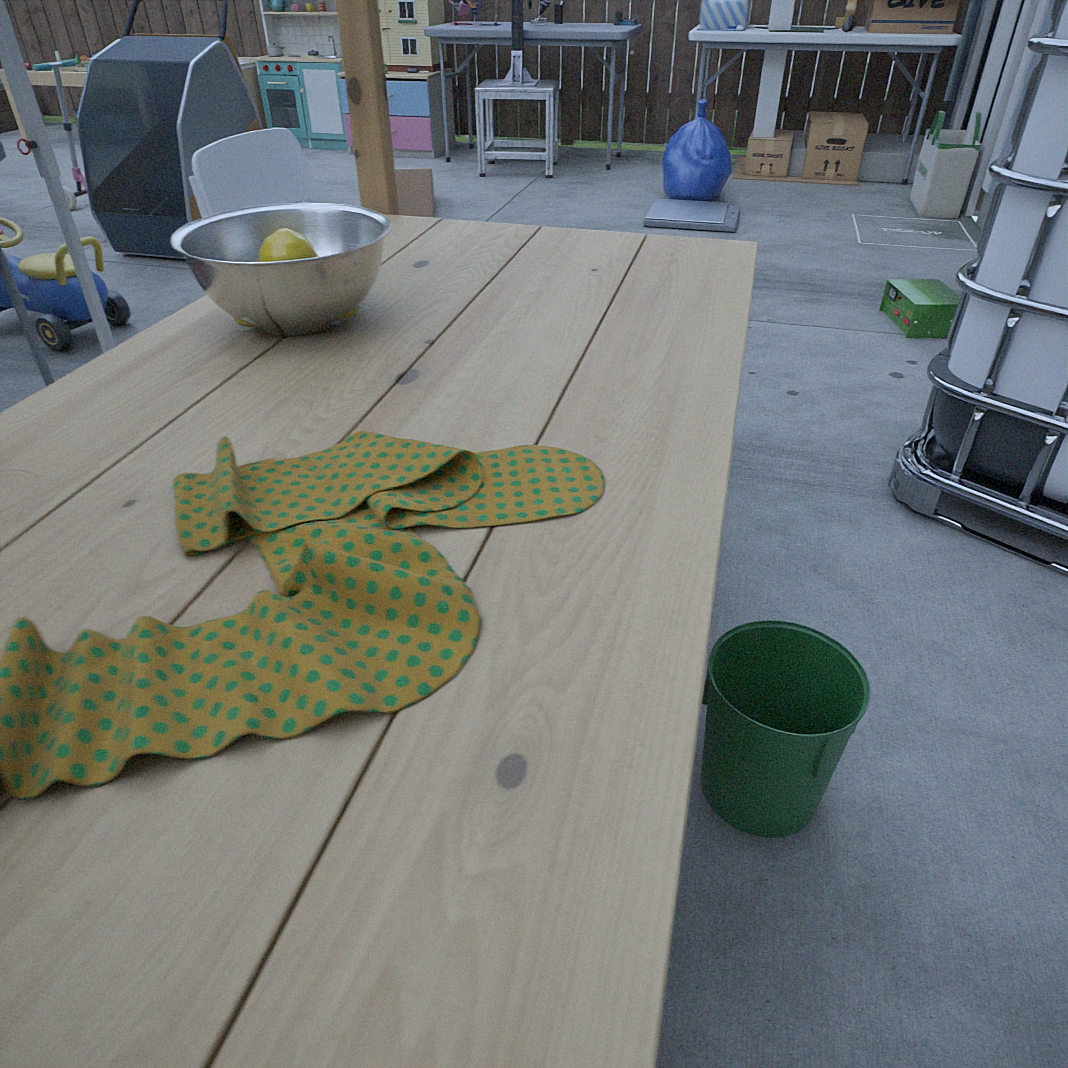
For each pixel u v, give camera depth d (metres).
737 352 0.730
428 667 0.402
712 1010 0.992
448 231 1.055
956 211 3.944
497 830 0.332
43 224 3.927
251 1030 0.270
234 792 0.347
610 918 0.301
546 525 0.509
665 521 0.513
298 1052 0.265
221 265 0.678
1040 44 1.360
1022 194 1.487
